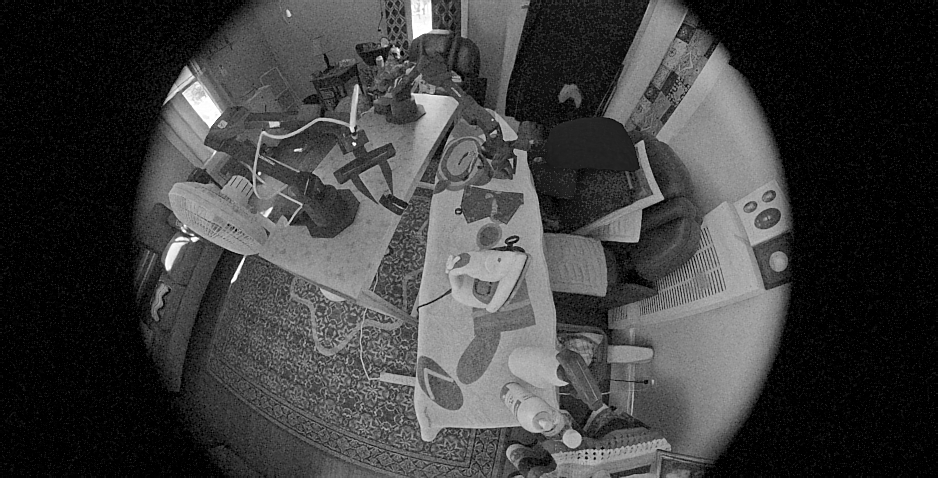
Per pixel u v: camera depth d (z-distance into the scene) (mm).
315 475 849
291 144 2323
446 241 657
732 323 485
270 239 609
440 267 618
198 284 1206
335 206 590
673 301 774
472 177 781
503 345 527
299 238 612
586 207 803
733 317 487
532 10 1057
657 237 687
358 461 942
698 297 628
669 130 924
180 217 370
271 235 616
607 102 1657
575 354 258
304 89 2414
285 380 1135
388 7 1406
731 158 526
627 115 1574
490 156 785
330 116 367
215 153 1557
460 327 547
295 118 336
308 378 1165
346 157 783
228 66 1262
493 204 708
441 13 1487
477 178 780
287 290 1441
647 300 986
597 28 1061
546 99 1806
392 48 1854
